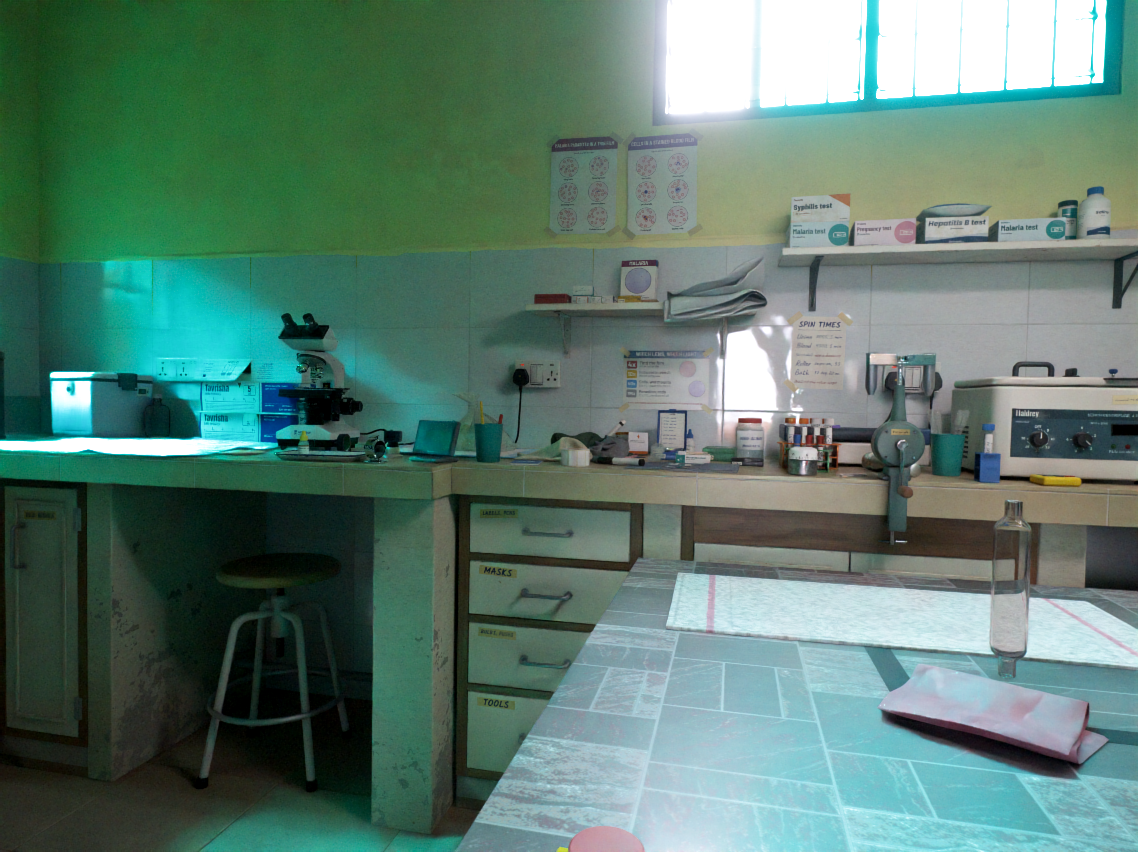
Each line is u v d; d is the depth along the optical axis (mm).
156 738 2041
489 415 2314
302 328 2040
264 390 2364
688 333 2165
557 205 2249
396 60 2360
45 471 1853
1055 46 1948
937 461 1640
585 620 1718
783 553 1611
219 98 2514
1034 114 1949
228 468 1730
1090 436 1497
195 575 2175
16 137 2608
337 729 2226
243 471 1721
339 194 2422
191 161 2547
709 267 2145
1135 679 829
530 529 1742
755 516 1622
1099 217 1768
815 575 1307
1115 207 1915
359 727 2242
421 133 2348
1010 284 1967
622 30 2192
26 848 1619
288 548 2493
